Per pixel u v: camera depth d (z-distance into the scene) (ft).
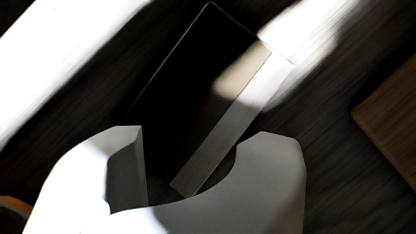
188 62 1.135
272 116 1.149
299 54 1.129
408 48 1.091
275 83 1.110
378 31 1.098
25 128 1.244
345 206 1.141
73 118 1.222
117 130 0.800
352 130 1.125
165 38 1.171
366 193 1.131
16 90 1.239
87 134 1.220
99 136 0.773
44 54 1.220
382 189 1.125
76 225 0.559
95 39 1.197
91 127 1.217
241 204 0.588
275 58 1.106
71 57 1.210
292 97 1.139
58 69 1.217
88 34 1.199
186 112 1.146
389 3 1.089
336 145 1.133
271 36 1.135
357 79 1.114
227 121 1.133
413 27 1.086
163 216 0.572
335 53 1.117
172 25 1.166
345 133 1.128
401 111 1.042
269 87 1.113
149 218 0.569
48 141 1.237
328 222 1.150
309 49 1.124
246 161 0.678
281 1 1.125
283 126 1.147
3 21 3.910
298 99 1.137
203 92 1.136
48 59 1.219
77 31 1.202
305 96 1.134
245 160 0.681
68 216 0.573
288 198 0.599
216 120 1.137
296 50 1.129
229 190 0.611
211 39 1.123
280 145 0.746
